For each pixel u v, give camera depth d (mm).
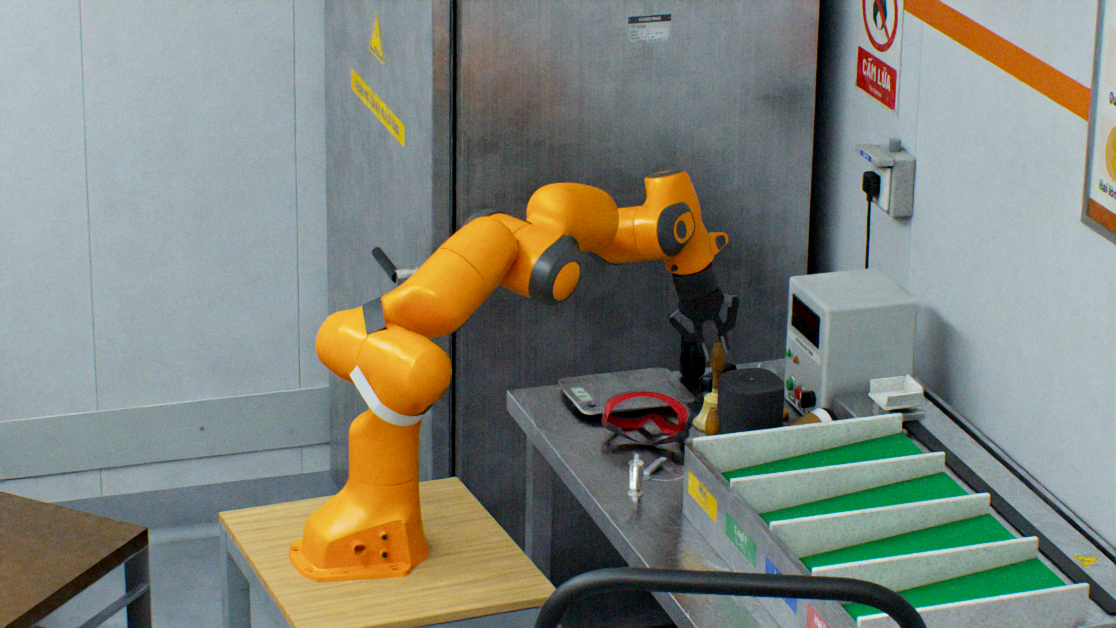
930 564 4379
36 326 6275
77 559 5425
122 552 5492
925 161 5278
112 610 5496
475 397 5557
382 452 4471
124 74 6142
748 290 5666
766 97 5532
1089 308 4720
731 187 5575
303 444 6571
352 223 6074
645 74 5435
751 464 4818
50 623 6135
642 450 5061
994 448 4938
